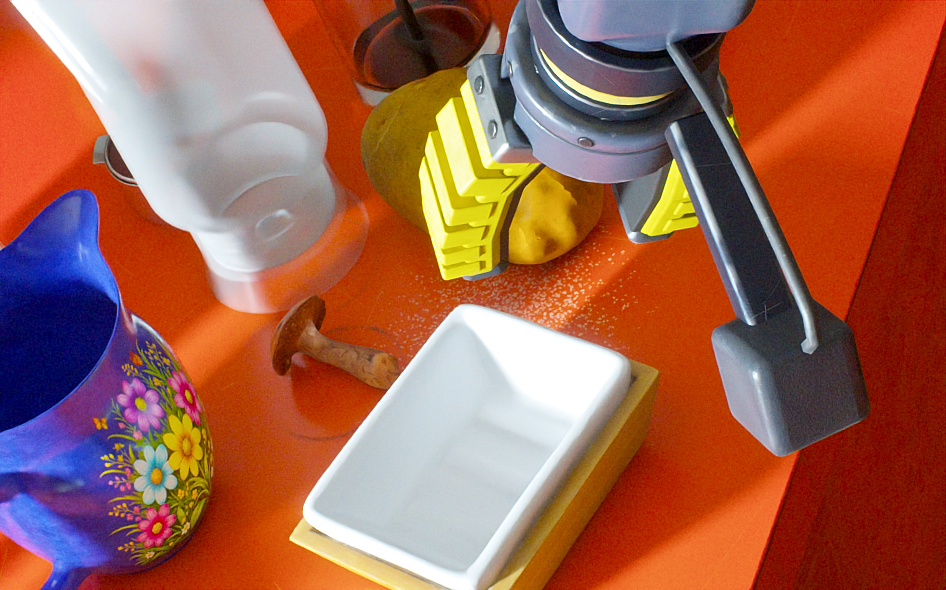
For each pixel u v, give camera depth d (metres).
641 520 0.772
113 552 0.795
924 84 0.877
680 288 0.843
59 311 0.828
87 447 0.758
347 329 0.889
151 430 0.774
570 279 0.867
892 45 0.898
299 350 0.869
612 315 0.845
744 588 0.737
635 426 0.771
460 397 0.802
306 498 0.832
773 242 0.409
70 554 0.792
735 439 0.783
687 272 0.848
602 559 0.765
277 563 0.814
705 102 0.422
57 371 0.852
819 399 0.416
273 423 0.866
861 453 0.913
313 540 0.767
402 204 0.873
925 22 0.901
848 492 0.901
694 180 0.430
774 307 0.425
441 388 0.797
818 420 0.418
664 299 0.842
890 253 0.852
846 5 0.925
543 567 0.748
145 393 0.773
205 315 0.924
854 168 0.857
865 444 0.918
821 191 0.854
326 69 1.015
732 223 0.428
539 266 0.877
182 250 0.959
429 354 0.795
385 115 0.873
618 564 0.762
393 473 0.783
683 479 0.778
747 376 0.414
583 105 0.458
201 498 0.816
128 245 0.974
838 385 0.416
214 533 0.835
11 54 1.113
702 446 0.786
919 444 1.000
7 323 0.821
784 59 0.914
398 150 0.860
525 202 0.835
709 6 0.414
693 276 0.845
